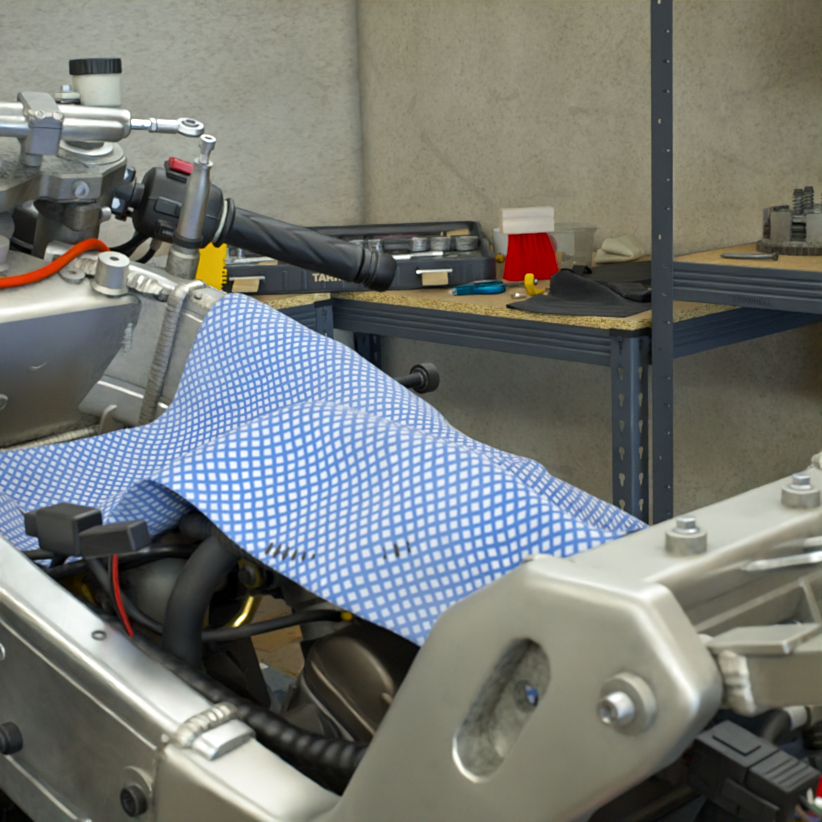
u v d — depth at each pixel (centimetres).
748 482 279.9
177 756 74.3
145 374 123.2
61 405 122.6
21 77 279.2
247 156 316.3
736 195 271.1
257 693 118.3
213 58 307.4
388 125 330.2
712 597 66.4
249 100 314.9
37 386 119.5
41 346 117.1
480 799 63.2
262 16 314.4
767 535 69.5
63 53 284.4
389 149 331.2
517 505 73.5
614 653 59.2
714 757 62.3
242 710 79.5
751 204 269.3
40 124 114.7
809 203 215.6
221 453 82.8
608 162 289.9
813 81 256.6
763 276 198.6
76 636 80.2
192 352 120.1
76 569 88.9
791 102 260.2
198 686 81.2
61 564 91.2
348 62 331.6
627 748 58.7
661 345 211.9
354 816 67.8
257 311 119.0
